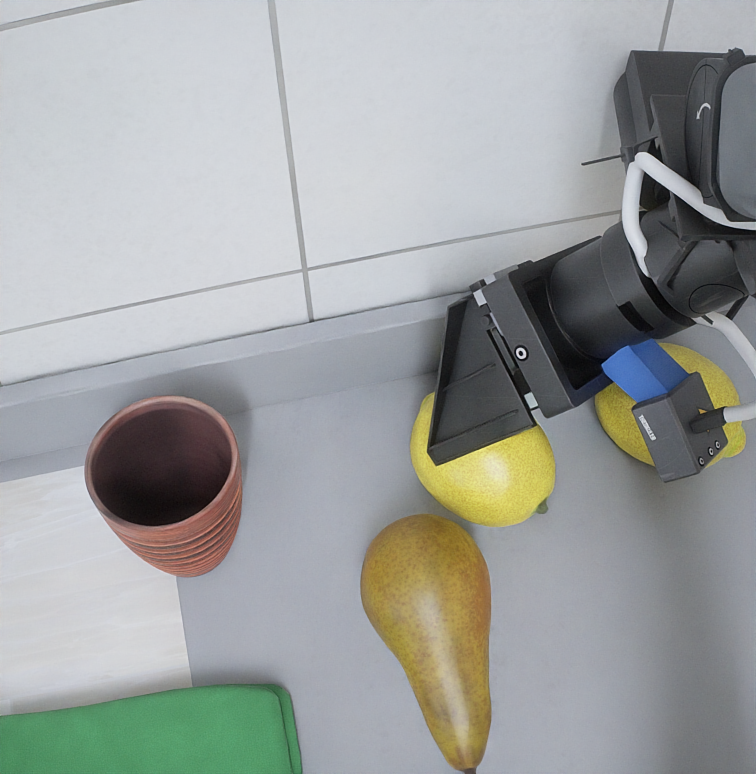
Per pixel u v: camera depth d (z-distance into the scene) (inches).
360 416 24.63
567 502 23.17
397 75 18.20
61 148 17.62
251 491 23.47
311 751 19.93
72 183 18.39
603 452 23.92
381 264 22.71
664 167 15.51
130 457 21.13
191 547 19.66
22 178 17.94
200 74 17.08
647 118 16.88
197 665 21.02
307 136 18.94
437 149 20.08
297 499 23.34
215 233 20.55
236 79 17.37
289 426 24.49
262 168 19.35
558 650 21.10
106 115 17.28
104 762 18.95
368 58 17.70
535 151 20.79
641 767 19.54
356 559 22.44
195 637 21.39
